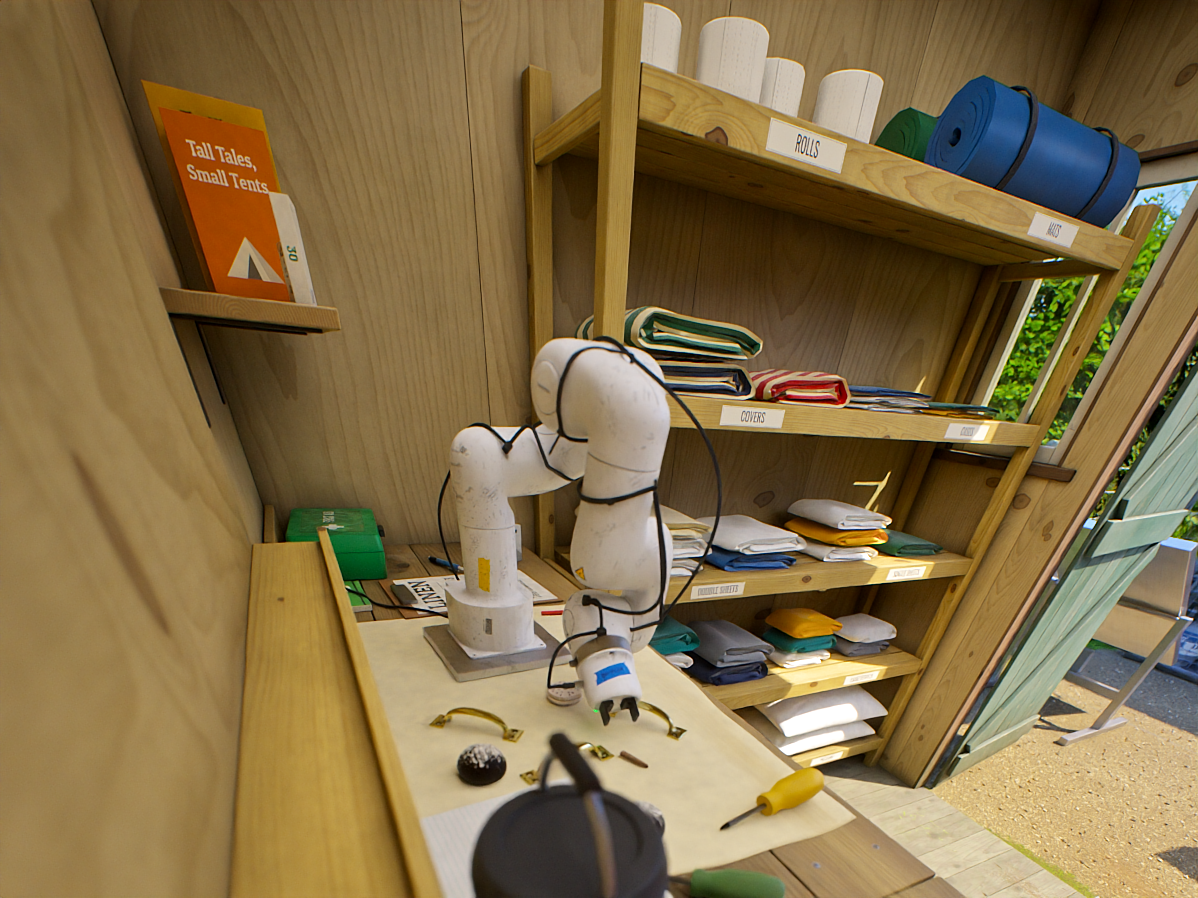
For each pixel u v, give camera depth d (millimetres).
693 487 1532
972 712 2805
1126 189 1175
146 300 447
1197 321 1233
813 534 1554
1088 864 1917
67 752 154
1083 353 1381
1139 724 2843
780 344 1391
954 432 1355
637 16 692
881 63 1123
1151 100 1203
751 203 1175
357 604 932
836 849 540
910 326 1518
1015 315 1531
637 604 654
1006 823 2071
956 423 1340
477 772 559
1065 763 2463
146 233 631
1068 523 1527
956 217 1028
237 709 365
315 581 587
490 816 264
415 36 846
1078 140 1069
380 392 1097
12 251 212
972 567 1740
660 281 1190
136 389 338
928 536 1889
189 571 342
